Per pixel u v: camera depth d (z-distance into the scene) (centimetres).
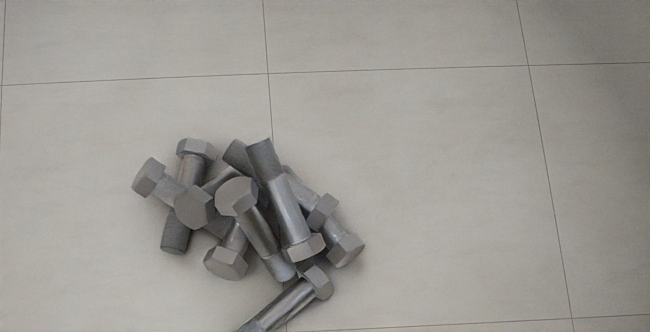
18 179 77.7
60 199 77.2
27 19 82.5
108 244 76.0
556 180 78.4
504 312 74.7
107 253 75.8
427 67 81.5
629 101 80.8
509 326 74.4
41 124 79.3
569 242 76.7
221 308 74.5
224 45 81.9
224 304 74.6
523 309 74.8
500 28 82.9
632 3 84.0
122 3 83.1
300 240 69.3
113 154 78.5
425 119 79.9
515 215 77.3
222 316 74.3
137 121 79.5
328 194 70.3
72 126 79.2
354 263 75.8
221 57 81.5
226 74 81.0
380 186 77.9
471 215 77.3
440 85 81.0
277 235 76.5
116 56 81.4
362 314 74.5
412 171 78.4
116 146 78.7
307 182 78.0
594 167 78.8
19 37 81.9
